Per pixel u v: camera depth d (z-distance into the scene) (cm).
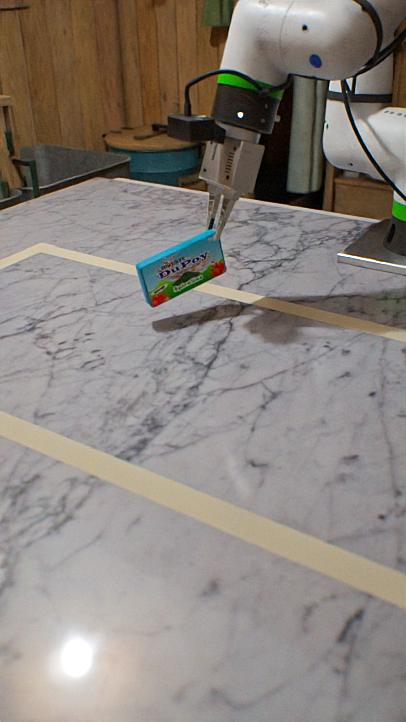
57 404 92.3
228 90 102.4
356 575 65.0
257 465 79.8
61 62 283.5
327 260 135.7
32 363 102.3
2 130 207.6
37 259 140.1
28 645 59.0
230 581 64.7
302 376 97.1
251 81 99.4
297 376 97.2
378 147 128.3
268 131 105.5
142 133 277.6
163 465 80.3
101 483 77.7
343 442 83.3
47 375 99.1
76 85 293.5
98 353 104.5
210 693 54.7
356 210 359.8
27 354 104.8
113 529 71.2
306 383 95.4
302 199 359.4
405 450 81.6
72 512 73.6
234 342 106.5
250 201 173.0
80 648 58.7
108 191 183.1
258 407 90.5
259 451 82.2
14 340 108.9
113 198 177.2
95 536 70.3
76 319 115.1
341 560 66.7
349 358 101.3
